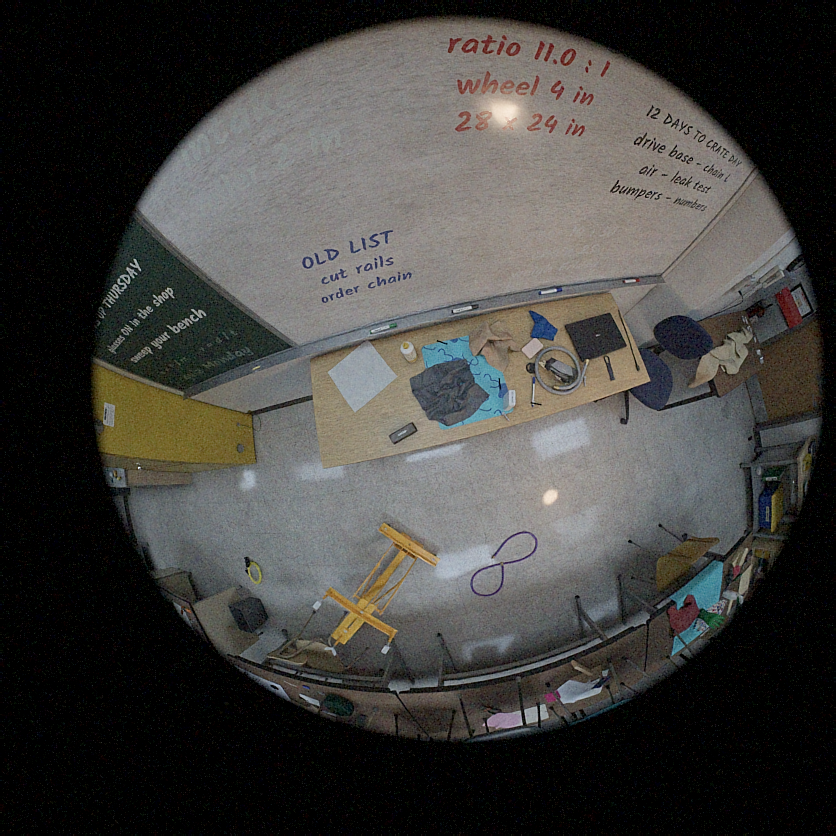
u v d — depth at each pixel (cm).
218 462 132.3
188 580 122.7
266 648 117.6
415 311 114.1
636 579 142.1
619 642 77.6
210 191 30.7
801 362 104.8
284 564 153.7
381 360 125.0
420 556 151.8
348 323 107.5
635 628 80.8
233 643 83.5
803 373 103.1
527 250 89.7
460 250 82.8
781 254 53.6
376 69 22.3
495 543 164.4
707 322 133.6
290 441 184.7
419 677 123.3
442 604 149.6
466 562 160.3
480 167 52.1
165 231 30.3
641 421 187.8
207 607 87.3
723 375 122.2
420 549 154.7
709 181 49.9
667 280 130.2
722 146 31.2
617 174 55.5
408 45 18.3
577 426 188.0
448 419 113.8
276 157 33.0
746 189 46.6
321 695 62.3
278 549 157.5
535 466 180.2
